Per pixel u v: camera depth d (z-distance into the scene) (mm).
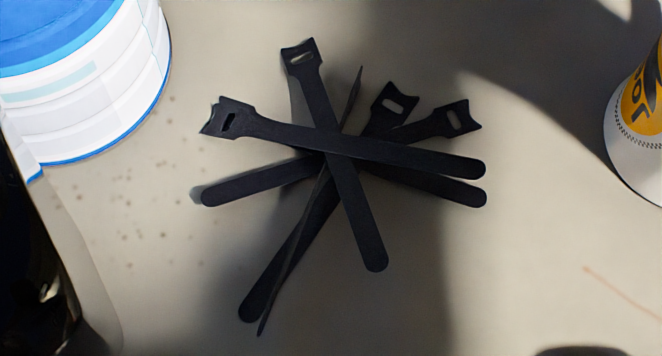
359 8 543
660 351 468
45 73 426
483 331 472
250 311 475
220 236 491
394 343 470
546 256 487
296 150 510
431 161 468
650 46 534
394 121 515
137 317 475
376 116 516
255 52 533
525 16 541
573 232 492
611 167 506
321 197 498
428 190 497
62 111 457
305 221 485
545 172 505
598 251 488
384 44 534
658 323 474
